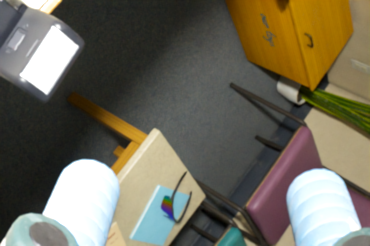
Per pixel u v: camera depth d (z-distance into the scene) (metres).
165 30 2.524
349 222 0.133
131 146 2.061
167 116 2.730
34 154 2.269
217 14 2.723
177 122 2.795
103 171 0.159
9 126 2.144
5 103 2.098
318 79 2.762
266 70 3.170
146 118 2.635
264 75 3.173
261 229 2.745
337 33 2.744
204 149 3.025
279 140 3.430
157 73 2.582
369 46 2.950
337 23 2.711
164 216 2.176
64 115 2.305
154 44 2.508
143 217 2.095
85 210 0.142
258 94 3.197
